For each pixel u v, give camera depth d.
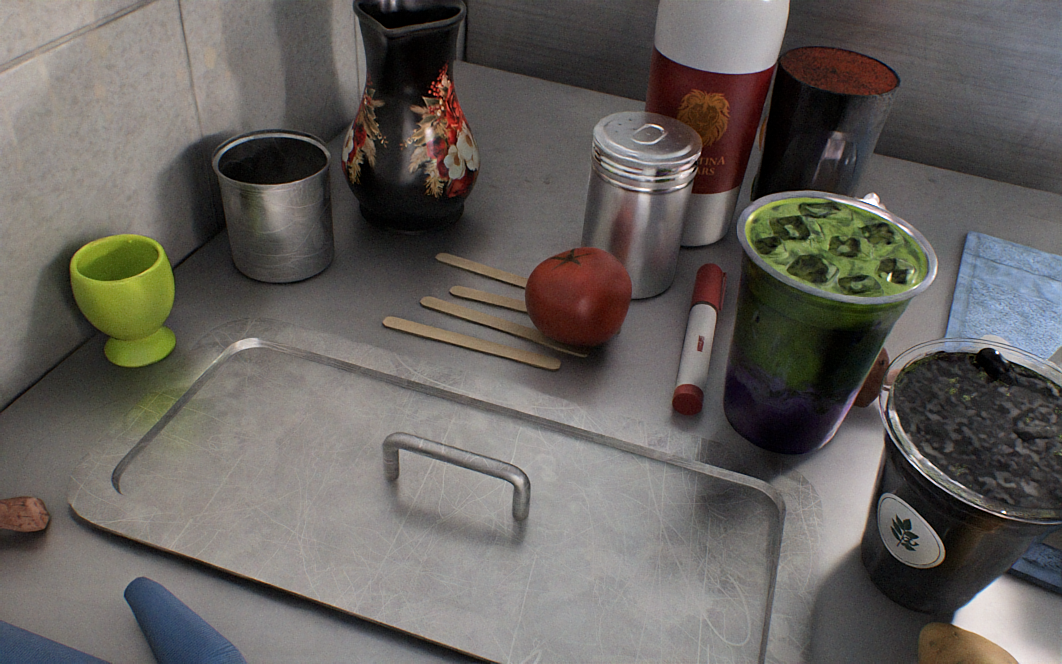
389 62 0.567
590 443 0.495
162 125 0.550
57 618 0.394
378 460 0.475
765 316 0.450
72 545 0.423
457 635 0.394
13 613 0.394
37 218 0.477
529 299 0.539
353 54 0.746
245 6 0.595
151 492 0.448
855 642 0.414
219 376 0.515
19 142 0.453
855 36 0.817
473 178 0.634
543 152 0.751
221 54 0.585
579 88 0.852
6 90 0.438
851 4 0.803
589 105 0.826
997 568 0.387
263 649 0.390
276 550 0.421
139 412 0.482
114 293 0.478
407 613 0.400
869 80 0.587
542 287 0.531
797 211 0.477
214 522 0.437
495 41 0.942
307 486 0.458
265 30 0.622
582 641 0.402
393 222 0.636
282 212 0.554
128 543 0.426
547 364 0.543
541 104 0.821
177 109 0.559
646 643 0.403
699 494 0.473
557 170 0.729
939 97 0.822
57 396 0.496
